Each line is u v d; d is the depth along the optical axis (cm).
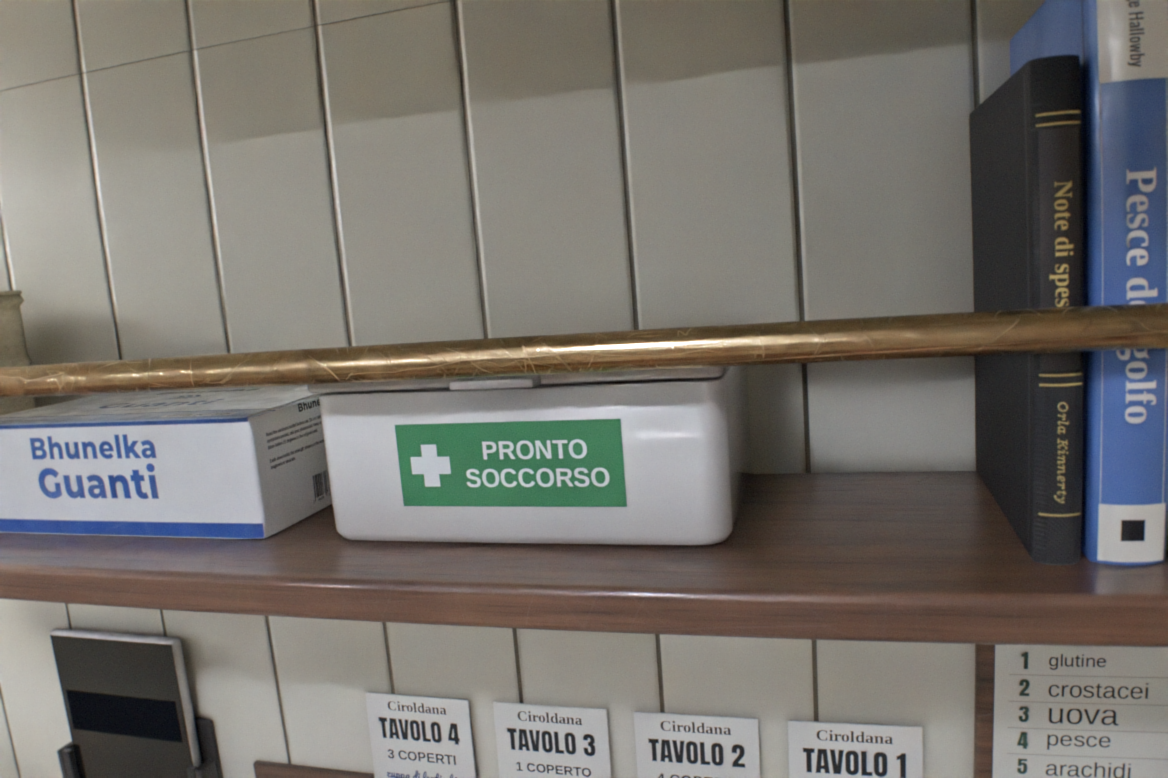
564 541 40.6
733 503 39.8
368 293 56.2
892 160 46.6
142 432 46.3
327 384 42.3
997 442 40.9
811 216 48.2
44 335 64.1
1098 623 30.2
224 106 56.9
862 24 45.9
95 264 61.8
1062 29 33.9
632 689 55.9
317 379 38.2
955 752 50.9
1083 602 30.3
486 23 51.3
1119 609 30.0
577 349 34.6
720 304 50.4
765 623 33.5
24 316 64.4
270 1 54.8
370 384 41.7
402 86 53.3
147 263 60.5
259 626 63.0
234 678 64.5
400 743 60.7
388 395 41.6
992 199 39.7
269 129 56.3
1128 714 47.1
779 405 50.4
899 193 46.8
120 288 61.5
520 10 50.6
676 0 48.2
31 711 71.2
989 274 41.3
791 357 32.6
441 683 59.6
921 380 48.1
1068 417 32.4
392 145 54.1
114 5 57.9
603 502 39.5
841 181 47.5
